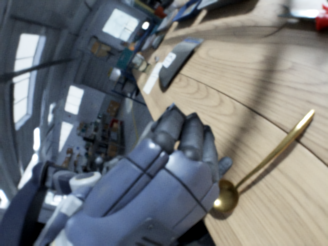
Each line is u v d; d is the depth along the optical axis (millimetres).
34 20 1371
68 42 3800
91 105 6628
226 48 213
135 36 5132
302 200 70
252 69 157
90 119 7067
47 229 83
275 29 127
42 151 4821
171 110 91
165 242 60
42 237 69
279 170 99
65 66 4854
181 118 90
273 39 131
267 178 107
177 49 339
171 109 92
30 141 3524
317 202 57
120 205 54
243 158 138
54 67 3334
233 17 215
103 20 4391
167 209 57
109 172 61
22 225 158
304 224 59
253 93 149
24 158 3143
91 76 5710
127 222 51
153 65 594
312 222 53
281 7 115
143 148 61
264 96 134
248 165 130
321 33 67
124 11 4468
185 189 61
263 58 143
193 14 378
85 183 238
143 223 52
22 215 176
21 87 2326
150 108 428
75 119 6667
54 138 6673
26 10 997
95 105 6726
